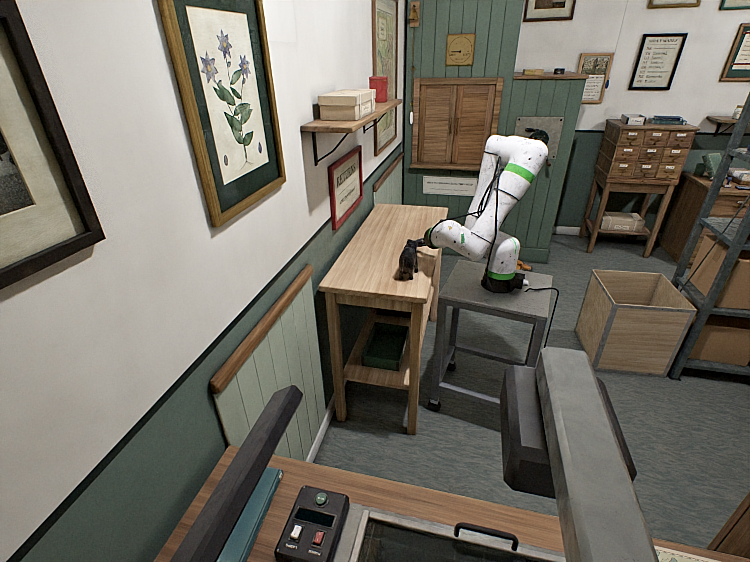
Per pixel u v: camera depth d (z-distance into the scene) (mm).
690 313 2128
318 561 801
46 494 641
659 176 3347
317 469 1042
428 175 3528
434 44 3031
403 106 3337
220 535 453
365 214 2462
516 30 2863
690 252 2322
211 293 1014
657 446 1946
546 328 2792
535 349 1711
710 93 3366
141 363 809
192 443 1000
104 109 671
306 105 1456
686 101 3432
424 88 3195
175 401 921
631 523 244
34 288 590
